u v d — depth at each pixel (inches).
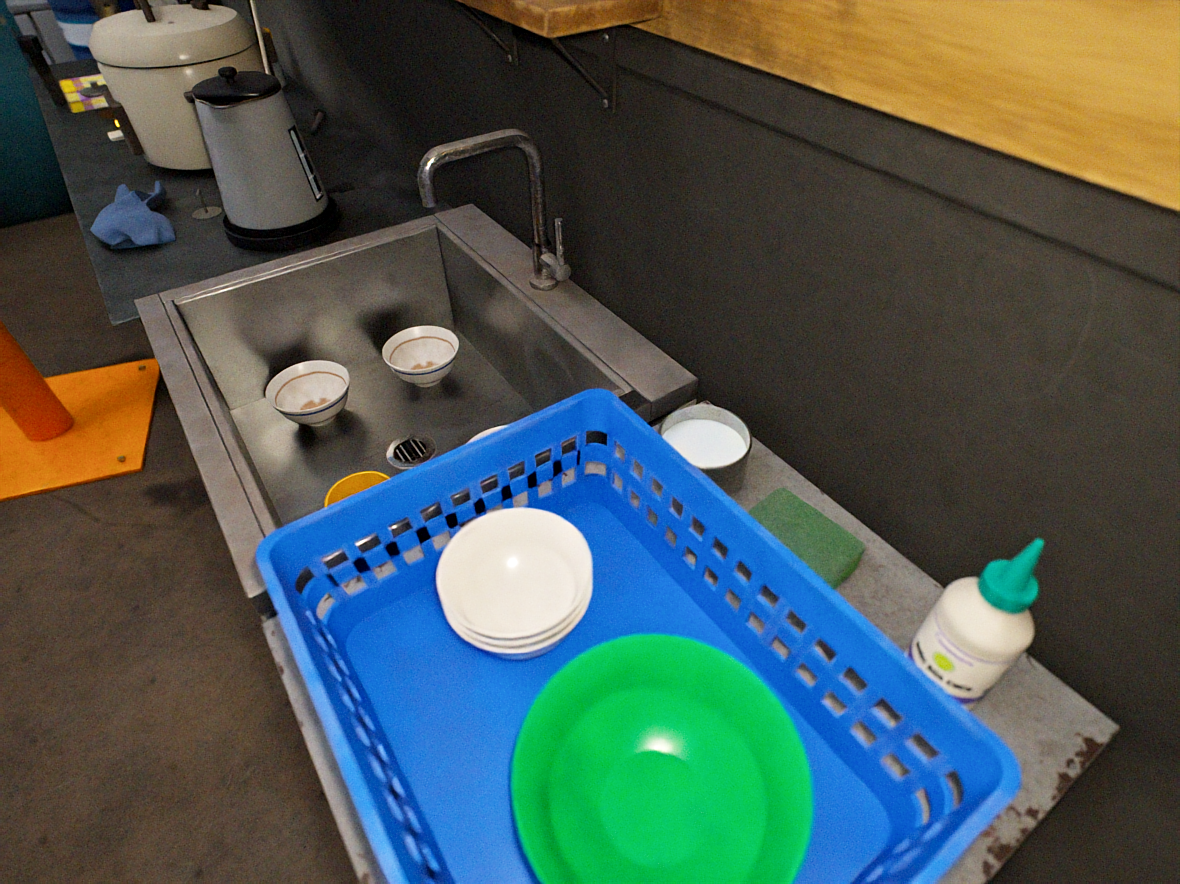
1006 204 16.43
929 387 20.55
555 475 24.29
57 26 86.43
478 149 29.32
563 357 33.59
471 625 18.55
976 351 18.80
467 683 20.66
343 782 18.76
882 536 24.85
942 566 23.04
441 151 28.50
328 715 15.34
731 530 19.97
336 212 43.95
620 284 32.68
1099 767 21.10
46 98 62.75
